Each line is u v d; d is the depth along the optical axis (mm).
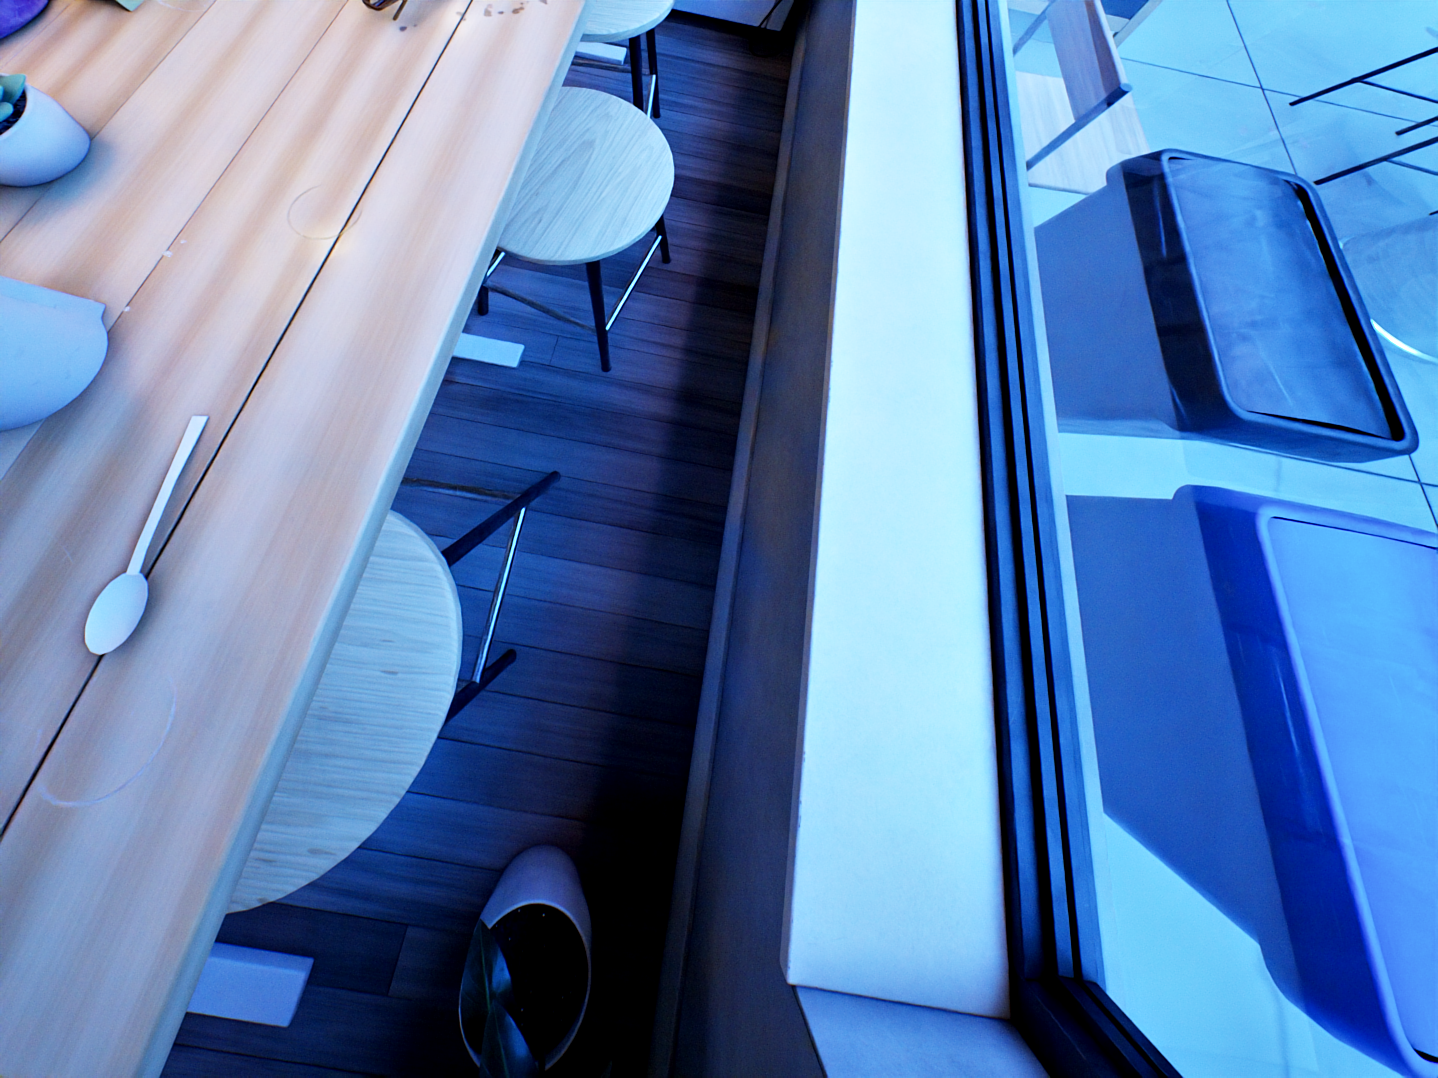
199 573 347
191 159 474
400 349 422
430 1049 898
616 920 987
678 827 1052
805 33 1894
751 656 947
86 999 267
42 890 281
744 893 753
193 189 462
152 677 322
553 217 817
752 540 1099
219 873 292
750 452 1250
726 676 1046
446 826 1016
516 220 807
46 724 308
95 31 522
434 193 486
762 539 1043
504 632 1156
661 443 1362
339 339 421
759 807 774
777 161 1789
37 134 415
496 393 1370
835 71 1393
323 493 374
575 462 1320
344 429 393
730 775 905
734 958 734
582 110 912
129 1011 267
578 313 1487
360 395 404
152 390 390
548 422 1353
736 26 2060
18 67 494
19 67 495
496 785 1049
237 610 341
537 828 1029
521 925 871
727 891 806
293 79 523
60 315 372
